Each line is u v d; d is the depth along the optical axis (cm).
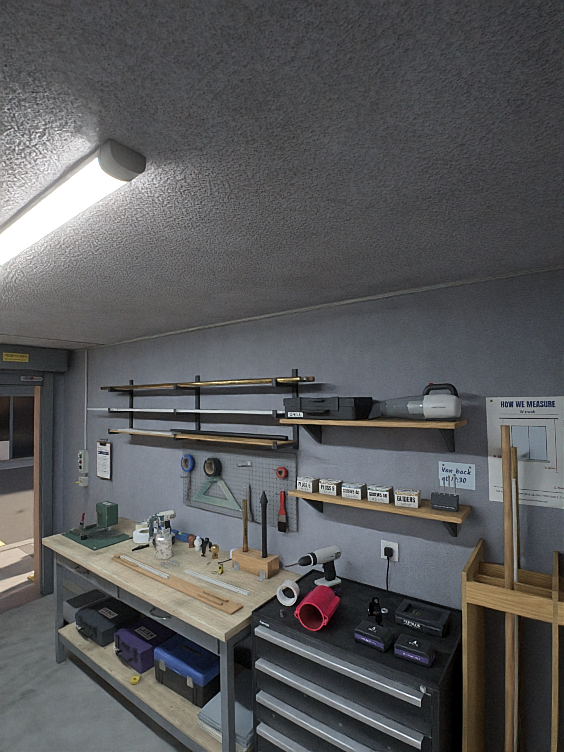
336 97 60.0
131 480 302.8
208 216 100.6
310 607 159.0
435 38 49.2
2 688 227.6
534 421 144.7
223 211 98.0
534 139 69.7
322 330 203.2
